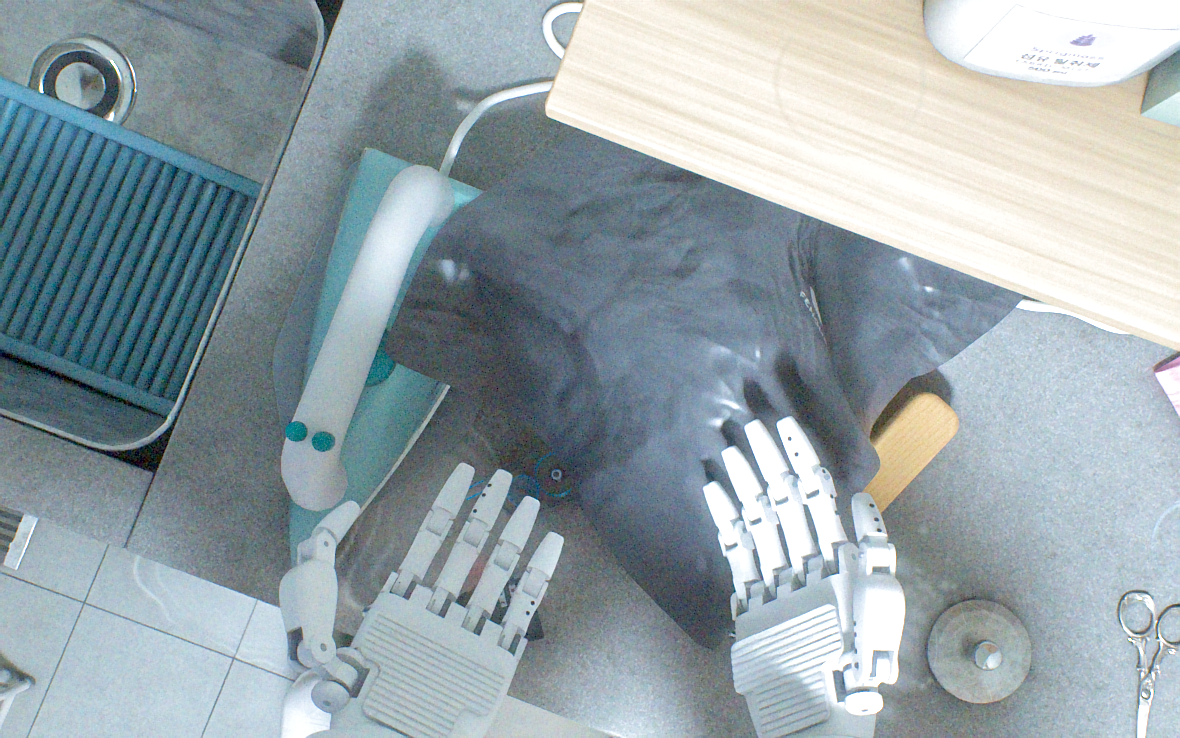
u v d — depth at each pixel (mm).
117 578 1809
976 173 560
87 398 1132
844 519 952
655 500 836
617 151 892
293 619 657
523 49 967
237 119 1203
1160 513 952
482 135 965
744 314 800
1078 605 949
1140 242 558
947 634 941
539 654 949
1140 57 515
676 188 857
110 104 1204
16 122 1190
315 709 1425
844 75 562
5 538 1811
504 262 862
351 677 663
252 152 1202
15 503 955
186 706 1801
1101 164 560
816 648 703
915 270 917
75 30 1207
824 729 685
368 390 874
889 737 946
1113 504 952
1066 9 474
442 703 668
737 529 776
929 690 947
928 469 953
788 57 562
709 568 822
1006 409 955
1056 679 947
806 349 817
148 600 1807
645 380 825
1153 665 944
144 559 1809
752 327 799
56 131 1191
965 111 561
